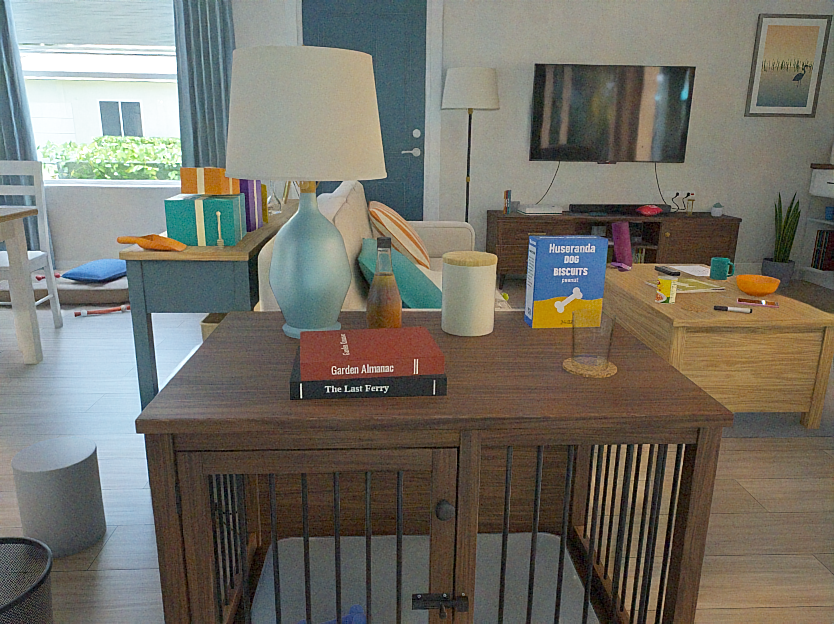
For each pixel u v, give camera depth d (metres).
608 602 1.470
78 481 1.691
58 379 2.941
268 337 1.367
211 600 1.069
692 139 5.020
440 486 1.037
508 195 4.760
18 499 1.680
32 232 4.820
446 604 1.080
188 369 1.173
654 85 4.825
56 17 4.603
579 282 1.446
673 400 1.064
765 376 2.467
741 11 4.794
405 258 2.091
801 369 2.468
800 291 4.917
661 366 1.225
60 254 4.981
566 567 1.570
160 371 3.057
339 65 1.172
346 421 0.983
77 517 1.705
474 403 1.040
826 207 5.048
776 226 5.015
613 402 1.052
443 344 1.337
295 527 1.713
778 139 5.058
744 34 4.838
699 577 1.106
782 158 5.099
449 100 4.424
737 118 4.997
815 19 4.825
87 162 6.810
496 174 5.006
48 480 1.644
